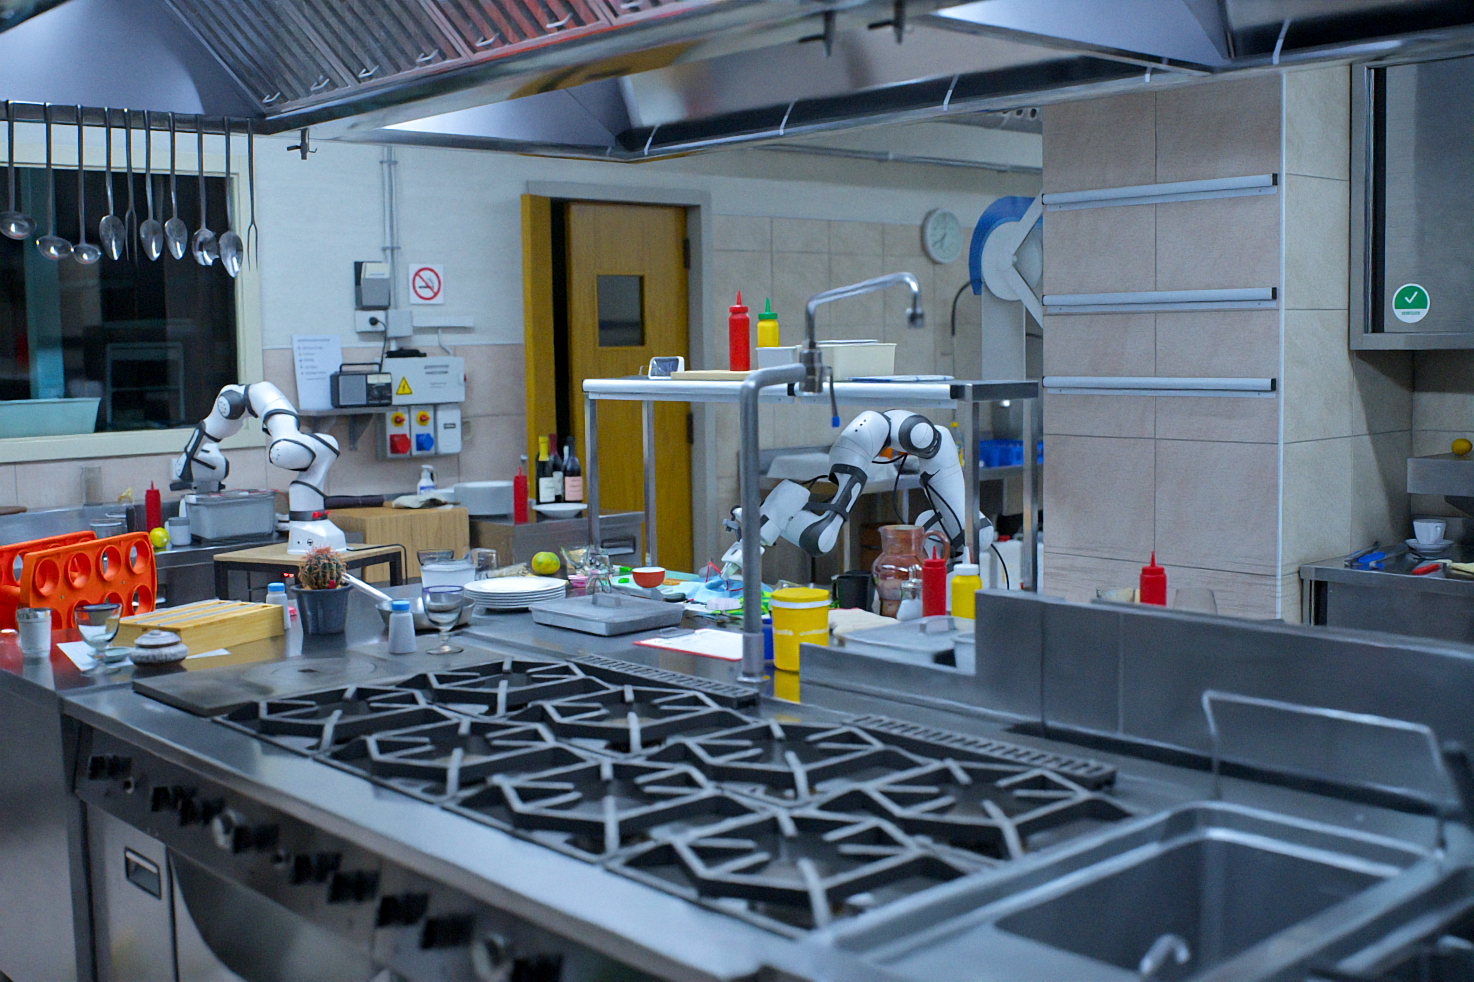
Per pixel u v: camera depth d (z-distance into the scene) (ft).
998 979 5.970
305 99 13.531
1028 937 6.751
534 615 13.042
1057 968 6.062
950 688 9.695
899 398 12.511
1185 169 15.316
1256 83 14.704
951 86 13.665
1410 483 15.252
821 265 27.728
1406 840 7.054
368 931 7.894
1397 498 16.398
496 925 7.130
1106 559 16.313
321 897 8.253
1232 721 8.298
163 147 20.022
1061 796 7.662
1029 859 6.928
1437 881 6.542
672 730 9.342
